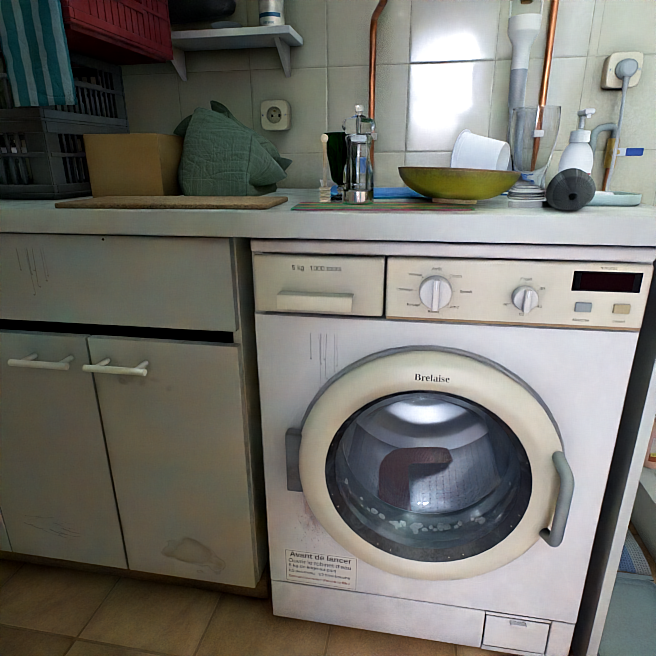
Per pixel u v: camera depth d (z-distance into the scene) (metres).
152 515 0.987
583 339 0.731
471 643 0.967
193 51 1.240
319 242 0.753
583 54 1.095
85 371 0.898
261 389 0.859
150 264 0.803
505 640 0.948
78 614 1.064
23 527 1.067
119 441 0.939
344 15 1.154
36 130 0.915
